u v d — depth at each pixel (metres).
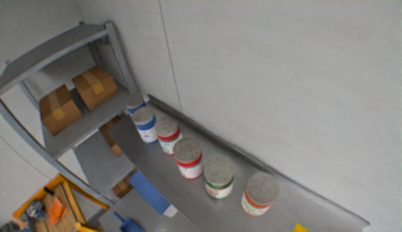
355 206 0.308
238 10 0.266
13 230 0.707
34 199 0.903
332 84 0.229
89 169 0.969
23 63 0.463
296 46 0.238
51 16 0.709
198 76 0.452
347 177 0.291
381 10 0.125
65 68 0.921
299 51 0.239
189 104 0.574
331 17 0.177
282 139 0.374
